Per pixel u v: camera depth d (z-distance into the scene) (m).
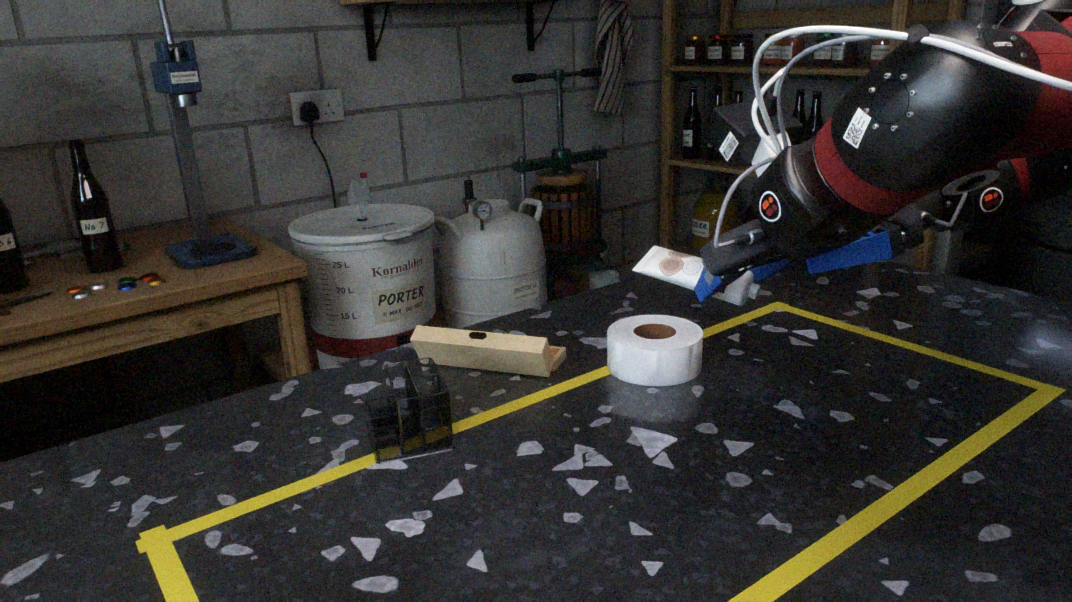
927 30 0.447
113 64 1.732
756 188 0.569
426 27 2.187
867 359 1.172
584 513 0.829
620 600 0.700
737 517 0.810
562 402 1.080
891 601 0.682
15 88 1.630
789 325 1.316
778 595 0.696
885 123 0.472
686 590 0.708
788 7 2.701
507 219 1.985
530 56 2.428
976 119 0.440
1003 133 0.449
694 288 0.720
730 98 3.001
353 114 2.120
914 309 1.363
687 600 0.696
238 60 1.896
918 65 0.451
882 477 0.868
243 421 1.064
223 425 1.055
